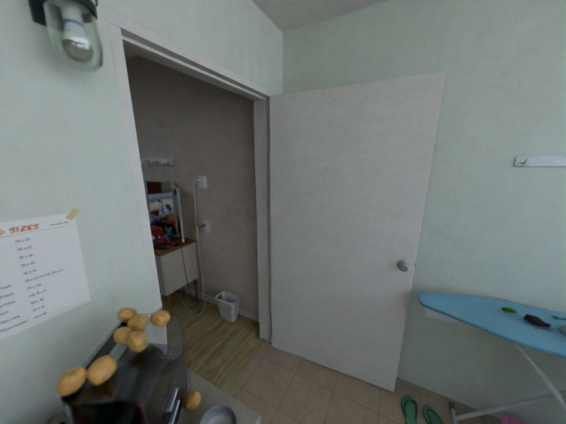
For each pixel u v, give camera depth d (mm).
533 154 1123
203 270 2593
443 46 1198
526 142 1126
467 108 1205
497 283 1304
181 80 2134
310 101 1403
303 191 1556
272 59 1510
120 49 728
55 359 672
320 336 1766
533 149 1120
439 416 1411
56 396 685
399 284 1423
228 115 1960
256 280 2223
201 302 2651
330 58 1474
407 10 1237
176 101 2224
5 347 579
